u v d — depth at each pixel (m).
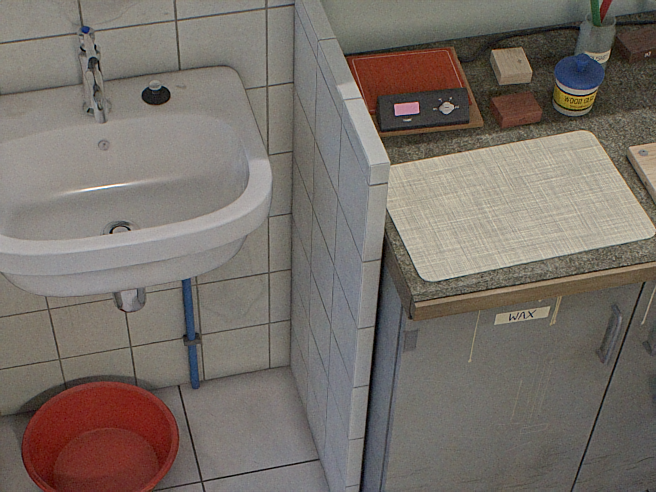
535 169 1.936
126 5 1.932
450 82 2.045
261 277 2.499
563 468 2.308
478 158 1.950
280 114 2.176
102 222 2.032
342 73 1.837
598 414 2.190
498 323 1.907
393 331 1.923
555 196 1.899
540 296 1.816
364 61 2.076
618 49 2.116
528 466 2.273
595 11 1.983
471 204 1.887
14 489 2.546
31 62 1.974
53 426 2.563
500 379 2.029
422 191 1.903
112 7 1.929
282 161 2.264
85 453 2.596
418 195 1.898
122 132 1.994
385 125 1.966
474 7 2.100
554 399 2.115
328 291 2.166
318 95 1.949
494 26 2.141
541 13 2.143
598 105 2.034
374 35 2.097
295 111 2.151
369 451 2.271
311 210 2.177
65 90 2.013
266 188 1.878
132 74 2.037
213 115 1.981
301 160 2.180
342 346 2.137
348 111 1.785
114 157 2.026
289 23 2.029
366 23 2.074
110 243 1.805
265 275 2.497
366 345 2.035
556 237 1.846
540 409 2.129
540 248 1.832
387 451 2.138
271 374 2.734
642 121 2.011
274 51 2.066
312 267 2.268
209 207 2.046
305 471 2.579
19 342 2.485
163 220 2.035
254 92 2.124
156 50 2.010
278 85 2.125
